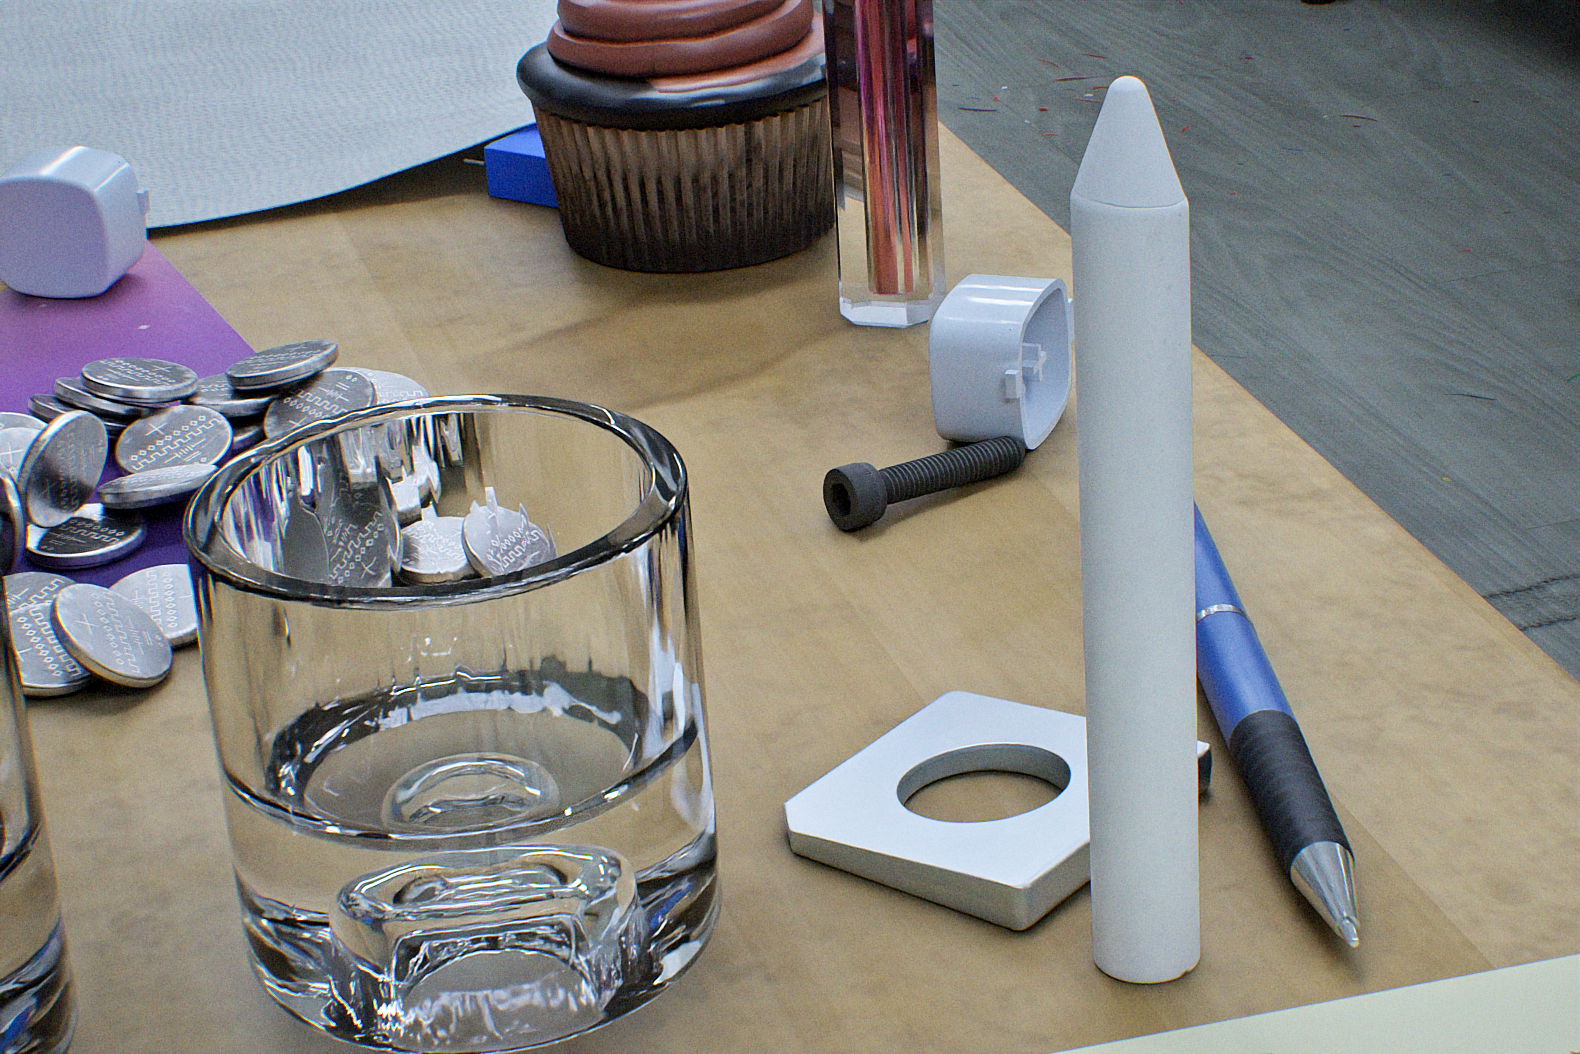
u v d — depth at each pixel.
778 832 0.462
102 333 0.640
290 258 0.677
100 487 0.560
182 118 0.757
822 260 0.658
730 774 0.478
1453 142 3.113
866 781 0.466
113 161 0.656
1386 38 3.404
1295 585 0.520
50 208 0.649
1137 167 0.381
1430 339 2.697
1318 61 3.350
